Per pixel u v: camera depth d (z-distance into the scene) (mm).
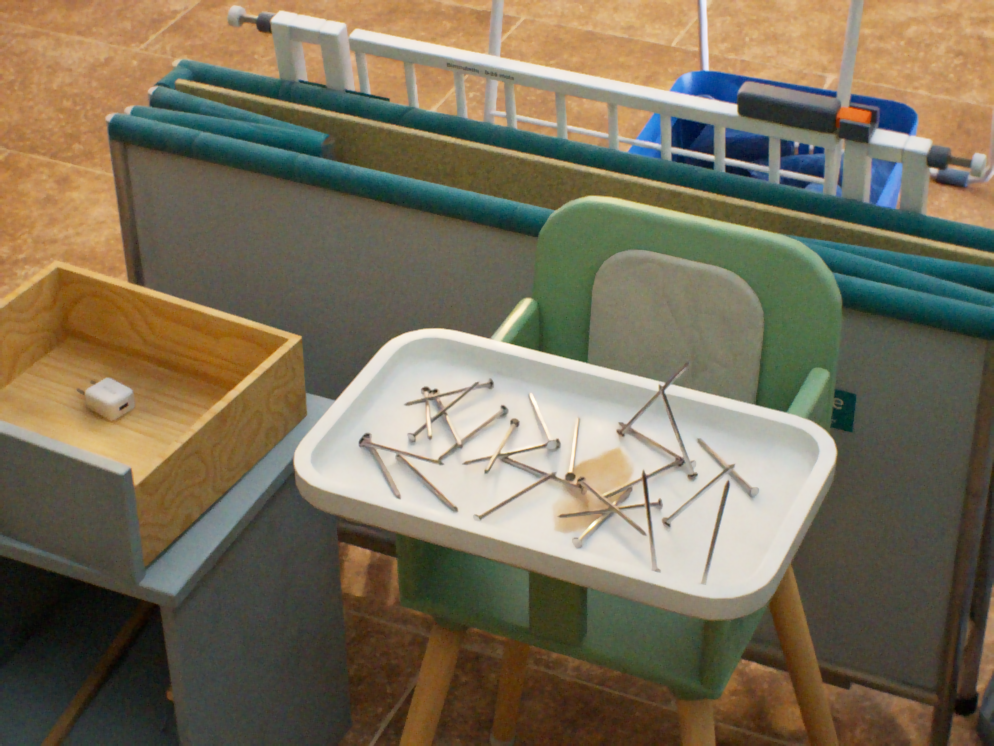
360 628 2709
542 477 1796
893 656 2390
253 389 2156
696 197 2273
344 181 2331
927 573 2308
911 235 2236
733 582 1685
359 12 4121
